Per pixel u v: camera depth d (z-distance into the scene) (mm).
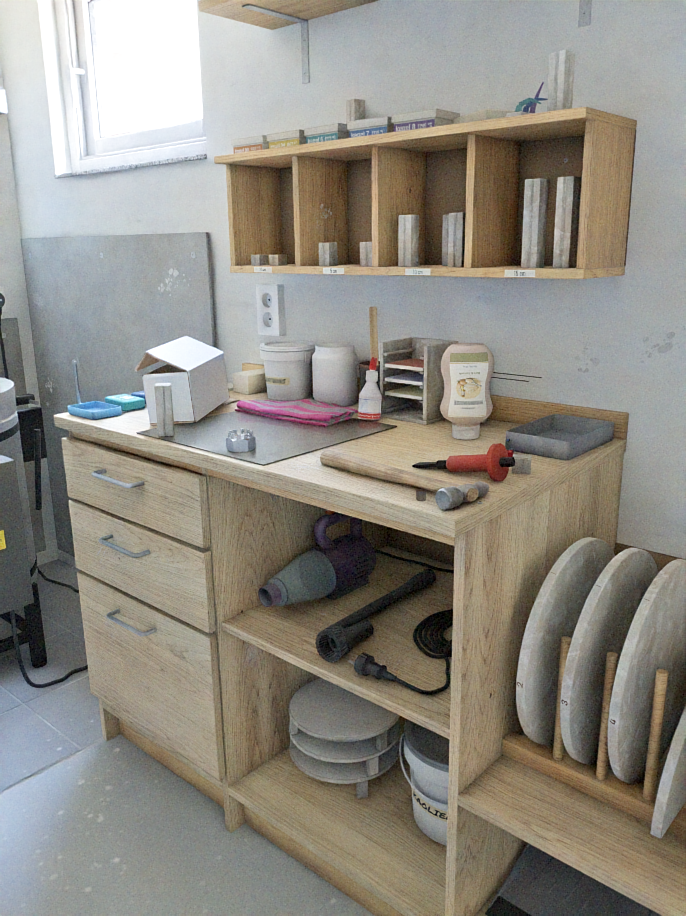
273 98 1874
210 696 1566
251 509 1547
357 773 1592
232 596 1548
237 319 2131
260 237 1891
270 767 1692
